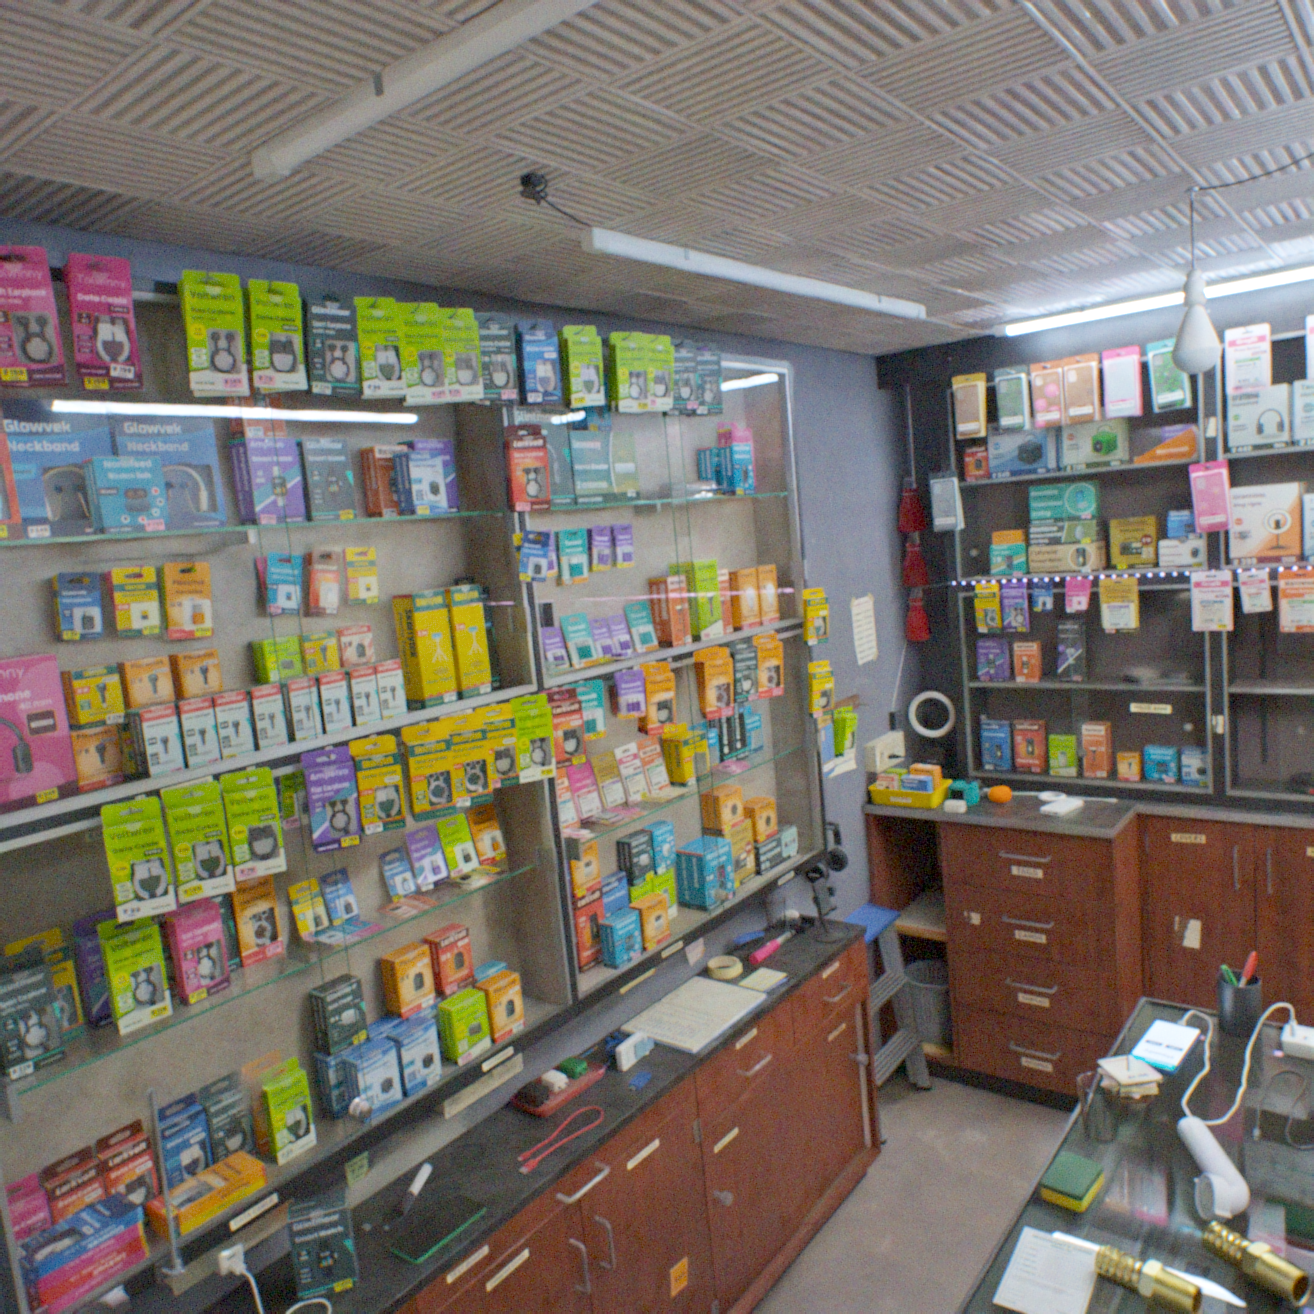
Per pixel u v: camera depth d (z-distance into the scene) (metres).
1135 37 1.181
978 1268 2.589
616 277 2.054
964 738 3.474
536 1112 2.074
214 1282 1.646
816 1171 2.748
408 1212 1.810
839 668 3.275
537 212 1.607
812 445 3.132
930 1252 2.660
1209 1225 1.317
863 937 2.871
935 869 3.824
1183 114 1.450
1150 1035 1.835
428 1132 1.984
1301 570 2.778
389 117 1.201
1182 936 3.116
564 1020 2.063
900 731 3.631
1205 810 3.007
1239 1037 1.819
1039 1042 3.167
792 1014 2.572
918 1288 2.542
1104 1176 1.487
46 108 1.093
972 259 2.193
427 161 1.351
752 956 2.691
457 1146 2.003
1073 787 3.276
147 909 1.353
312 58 1.042
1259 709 3.103
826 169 1.529
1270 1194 1.418
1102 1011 3.030
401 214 1.549
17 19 0.918
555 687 2.037
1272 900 2.949
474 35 0.992
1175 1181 1.462
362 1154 1.862
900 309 2.552
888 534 3.547
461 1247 1.716
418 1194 1.865
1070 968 3.069
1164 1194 1.438
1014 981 3.185
